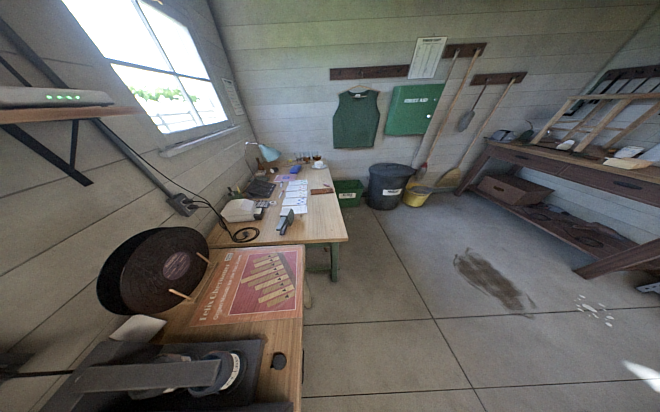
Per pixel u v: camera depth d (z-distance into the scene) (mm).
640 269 1199
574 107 1592
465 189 2281
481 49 1315
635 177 1001
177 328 475
